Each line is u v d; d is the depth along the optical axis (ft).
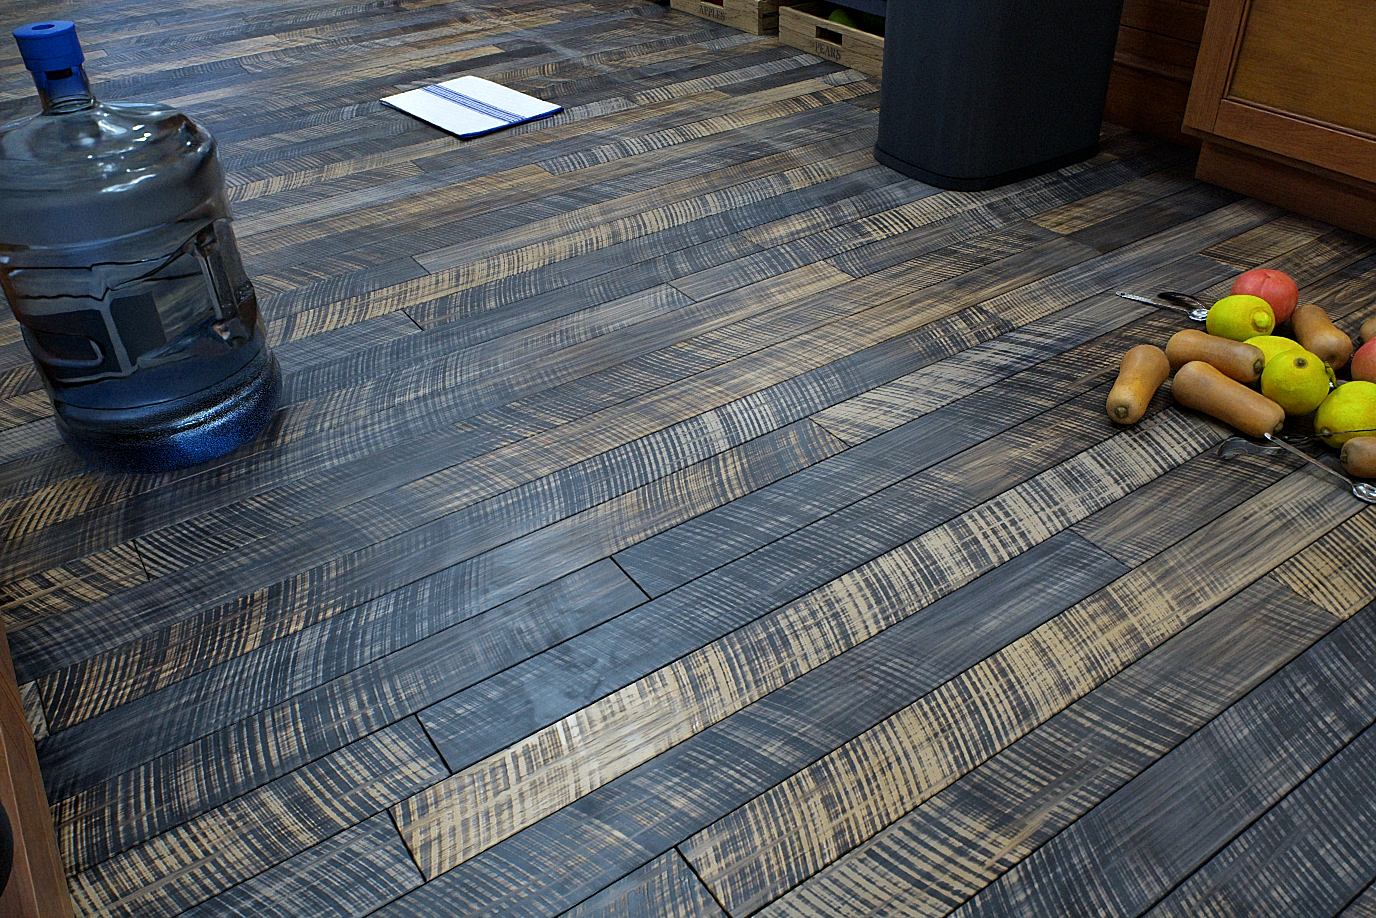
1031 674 3.291
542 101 7.848
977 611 3.519
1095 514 3.902
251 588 3.711
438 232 6.088
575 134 7.344
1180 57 6.732
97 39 9.844
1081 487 4.033
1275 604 3.503
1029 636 3.421
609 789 2.995
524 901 2.726
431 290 5.504
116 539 3.947
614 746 3.116
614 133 7.336
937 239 5.823
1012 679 3.277
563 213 6.254
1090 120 6.571
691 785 2.998
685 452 4.289
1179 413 4.411
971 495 4.013
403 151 7.175
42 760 3.129
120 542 3.932
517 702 3.261
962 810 2.906
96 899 2.760
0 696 2.523
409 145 7.271
